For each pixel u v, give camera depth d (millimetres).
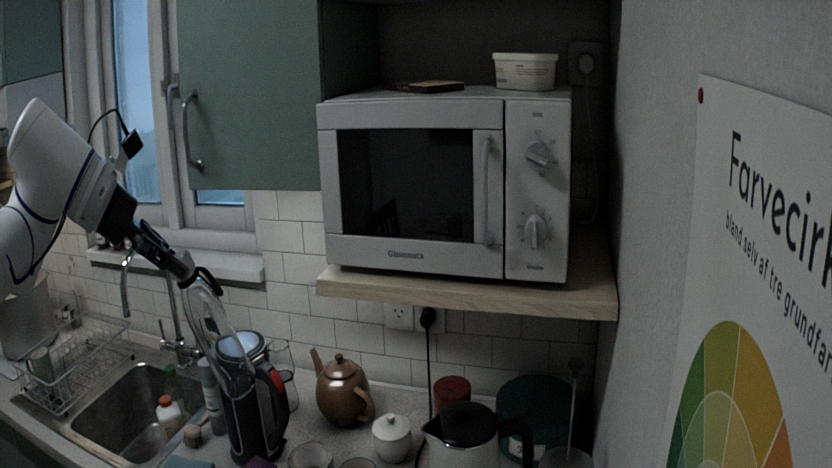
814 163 143
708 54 291
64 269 1784
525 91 890
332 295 932
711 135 285
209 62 983
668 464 351
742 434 203
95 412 1312
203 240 1614
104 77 1625
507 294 843
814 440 129
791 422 150
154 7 1453
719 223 268
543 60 866
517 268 844
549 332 1262
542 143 768
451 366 1362
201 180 1060
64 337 1637
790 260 164
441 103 813
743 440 200
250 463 1017
